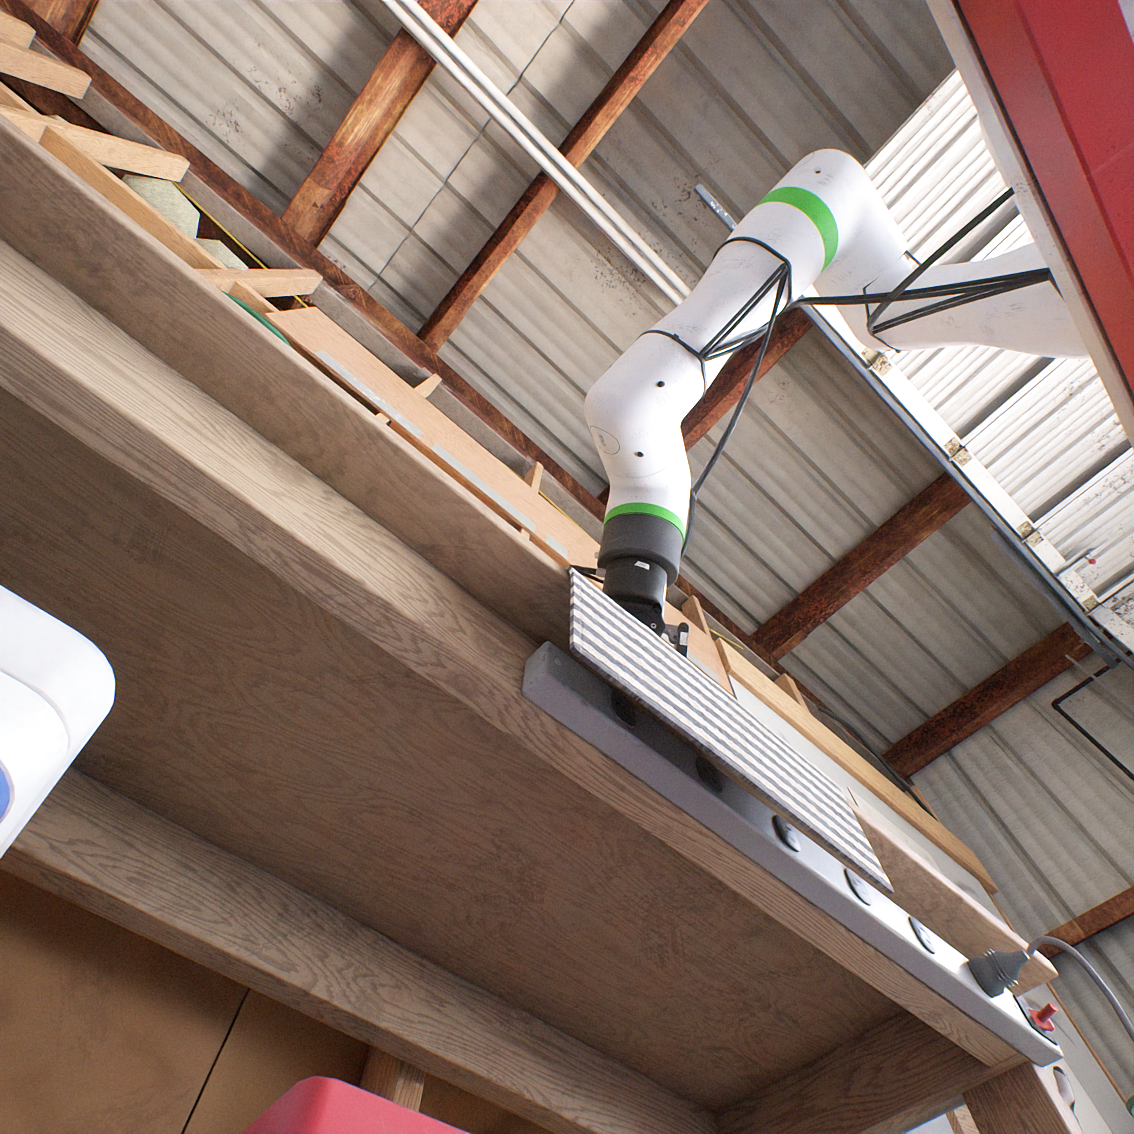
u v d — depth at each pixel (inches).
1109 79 10.96
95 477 20.03
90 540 20.92
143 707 23.72
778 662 163.69
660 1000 30.99
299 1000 25.34
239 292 78.17
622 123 123.53
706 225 128.92
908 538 142.31
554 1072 29.99
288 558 17.34
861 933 23.64
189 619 22.16
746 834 21.55
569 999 30.95
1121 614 127.41
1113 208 11.77
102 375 16.08
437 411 94.16
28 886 26.07
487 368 141.68
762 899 22.93
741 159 124.56
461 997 29.38
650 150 124.84
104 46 116.87
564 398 143.04
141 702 23.62
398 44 112.36
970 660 160.10
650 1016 31.51
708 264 131.46
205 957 24.25
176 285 17.73
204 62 117.89
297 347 80.85
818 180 31.20
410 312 139.68
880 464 145.21
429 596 19.58
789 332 127.87
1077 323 14.43
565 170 117.09
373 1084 28.37
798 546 152.04
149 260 17.47
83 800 24.27
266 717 23.91
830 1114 30.82
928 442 112.87
